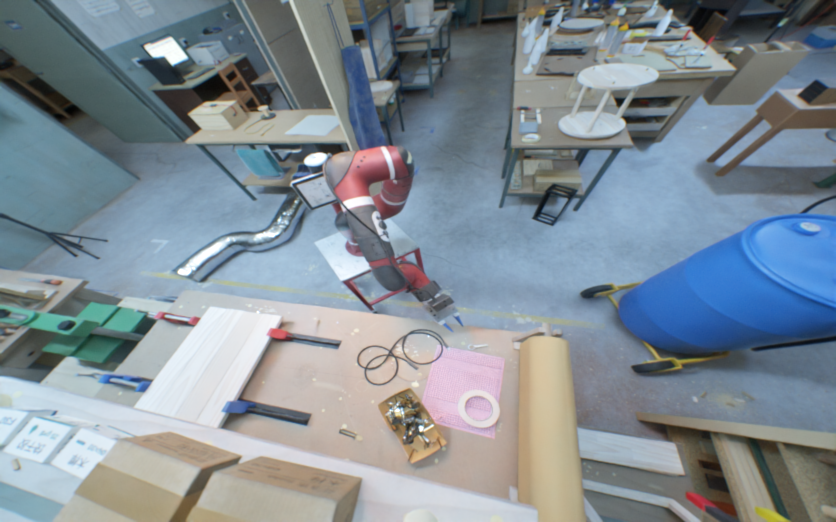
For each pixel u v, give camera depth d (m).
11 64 4.547
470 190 2.548
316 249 2.300
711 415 1.317
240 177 3.148
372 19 2.593
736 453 0.942
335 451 0.762
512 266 1.974
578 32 2.645
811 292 0.784
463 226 2.274
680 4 5.238
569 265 1.926
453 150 2.997
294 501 0.360
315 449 0.770
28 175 2.546
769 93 2.991
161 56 3.023
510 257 2.025
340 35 1.519
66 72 3.129
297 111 2.252
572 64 2.330
